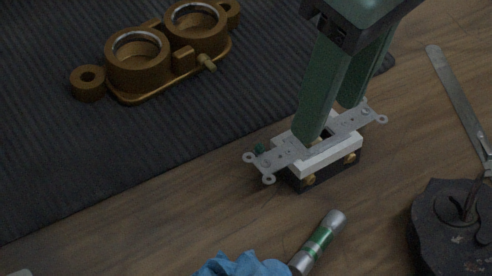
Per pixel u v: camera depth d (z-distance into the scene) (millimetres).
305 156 603
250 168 629
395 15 478
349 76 570
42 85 675
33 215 593
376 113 631
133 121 651
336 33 483
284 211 604
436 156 639
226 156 636
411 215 575
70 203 600
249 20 728
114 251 580
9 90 671
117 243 584
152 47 677
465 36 727
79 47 704
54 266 571
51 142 636
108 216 599
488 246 559
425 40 722
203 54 671
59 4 739
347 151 615
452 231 567
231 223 597
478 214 572
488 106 674
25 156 627
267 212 604
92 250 580
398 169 631
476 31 732
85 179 614
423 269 565
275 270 528
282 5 742
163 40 664
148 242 585
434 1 756
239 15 717
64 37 711
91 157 628
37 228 588
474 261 551
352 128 621
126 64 646
